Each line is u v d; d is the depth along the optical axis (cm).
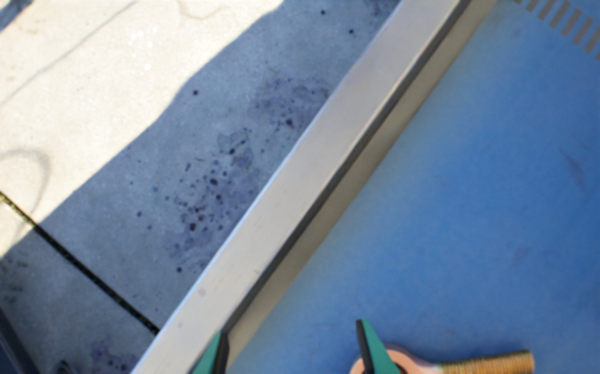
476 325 36.5
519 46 37.0
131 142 137.8
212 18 136.6
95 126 139.4
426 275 37.1
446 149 37.3
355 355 37.5
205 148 135.2
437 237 37.1
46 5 143.3
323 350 37.8
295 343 38.0
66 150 140.2
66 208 139.4
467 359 35.0
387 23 35.1
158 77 137.7
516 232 36.5
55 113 141.2
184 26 137.5
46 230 139.9
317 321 37.9
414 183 37.5
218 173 134.4
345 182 39.6
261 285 39.0
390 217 37.6
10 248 141.2
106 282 136.9
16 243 141.0
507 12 37.2
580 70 36.4
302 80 132.8
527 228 36.4
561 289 35.9
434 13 34.7
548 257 36.1
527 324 36.0
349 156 35.4
